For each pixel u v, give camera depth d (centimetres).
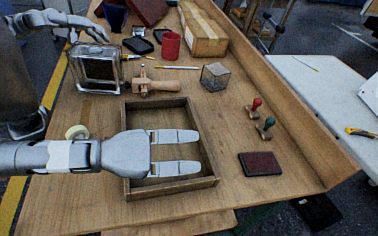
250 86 83.2
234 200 48.2
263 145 61.7
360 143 82.6
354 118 94.1
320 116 93.6
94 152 32.0
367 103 102.9
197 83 79.6
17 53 46.1
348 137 84.2
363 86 106.0
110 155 32.8
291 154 60.6
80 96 65.9
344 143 83.7
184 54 94.5
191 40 93.4
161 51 88.9
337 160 50.2
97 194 44.8
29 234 37.7
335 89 110.5
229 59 97.0
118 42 94.5
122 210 43.2
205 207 46.1
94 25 72.4
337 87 112.3
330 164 52.2
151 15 110.1
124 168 32.8
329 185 52.7
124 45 92.3
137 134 34.3
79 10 221.0
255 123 68.0
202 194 48.2
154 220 43.1
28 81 51.7
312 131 57.1
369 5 313.5
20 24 61.6
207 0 129.4
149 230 92.5
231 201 47.9
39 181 45.0
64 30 231.7
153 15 111.7
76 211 41.8
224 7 213.9
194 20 99.9
